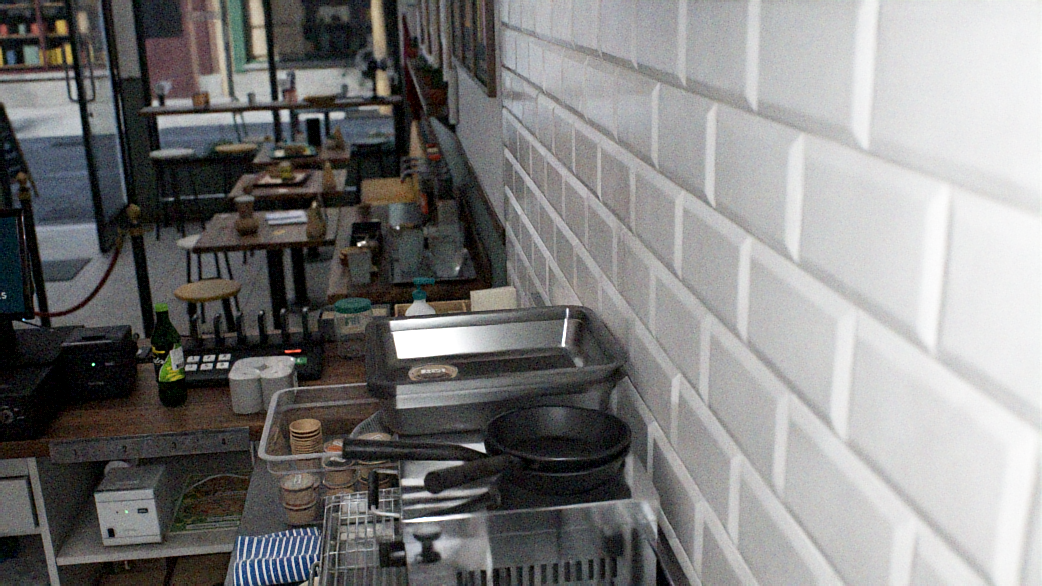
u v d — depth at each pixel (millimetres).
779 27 752
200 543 2230
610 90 1335
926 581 584
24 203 5090
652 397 1215
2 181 8095
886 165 613
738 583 932
